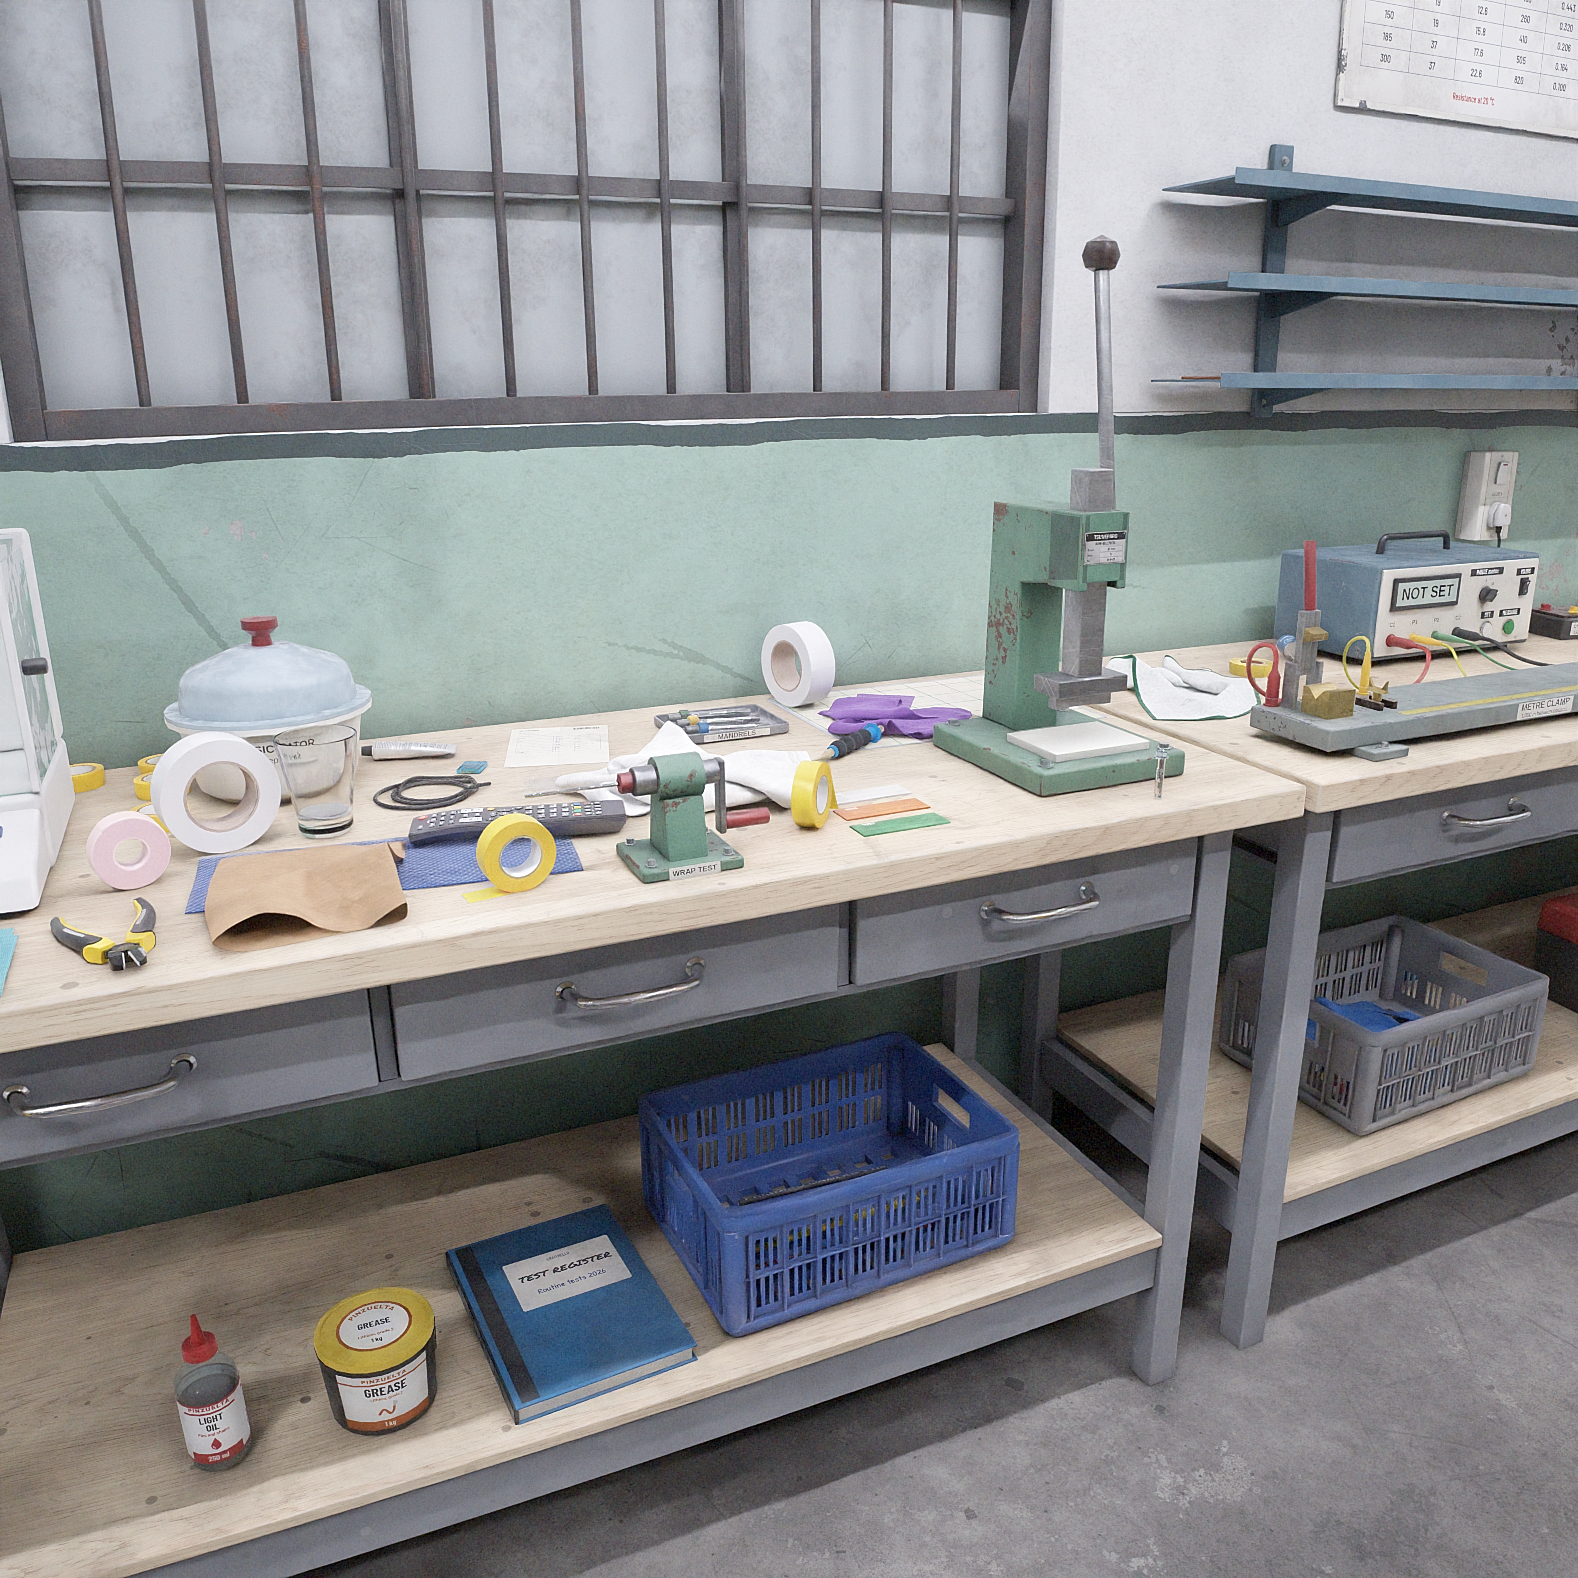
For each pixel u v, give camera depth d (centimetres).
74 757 153.5
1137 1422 165.3
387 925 108.9
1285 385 190.5
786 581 185.4
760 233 178.6
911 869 124.6
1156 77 187.2
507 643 171.4
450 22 155.6
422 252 160.2
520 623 171.4
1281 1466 157.7
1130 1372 174.0
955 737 155.2
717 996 126.2
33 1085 102.1
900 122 182.2
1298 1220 176.0
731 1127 173.4
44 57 139.8
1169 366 202.0
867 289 187.2
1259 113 196.0
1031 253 190.1
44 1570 116.4
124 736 155.2
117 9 141.3
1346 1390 169.6
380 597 163.1
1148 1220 166.6
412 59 155.0
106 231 147.0
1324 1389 169.9
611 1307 149.1
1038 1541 148.1
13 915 111.4
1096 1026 218.0
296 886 112.8
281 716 136.5
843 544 187.5
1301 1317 183.5
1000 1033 225.6
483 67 158.5
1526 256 226.8
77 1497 124.7
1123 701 182.0
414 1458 130.2
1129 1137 197.0
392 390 164.8
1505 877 272.6
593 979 120.1
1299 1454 159.4
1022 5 181.4
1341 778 146.1
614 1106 197.8
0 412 140.6
